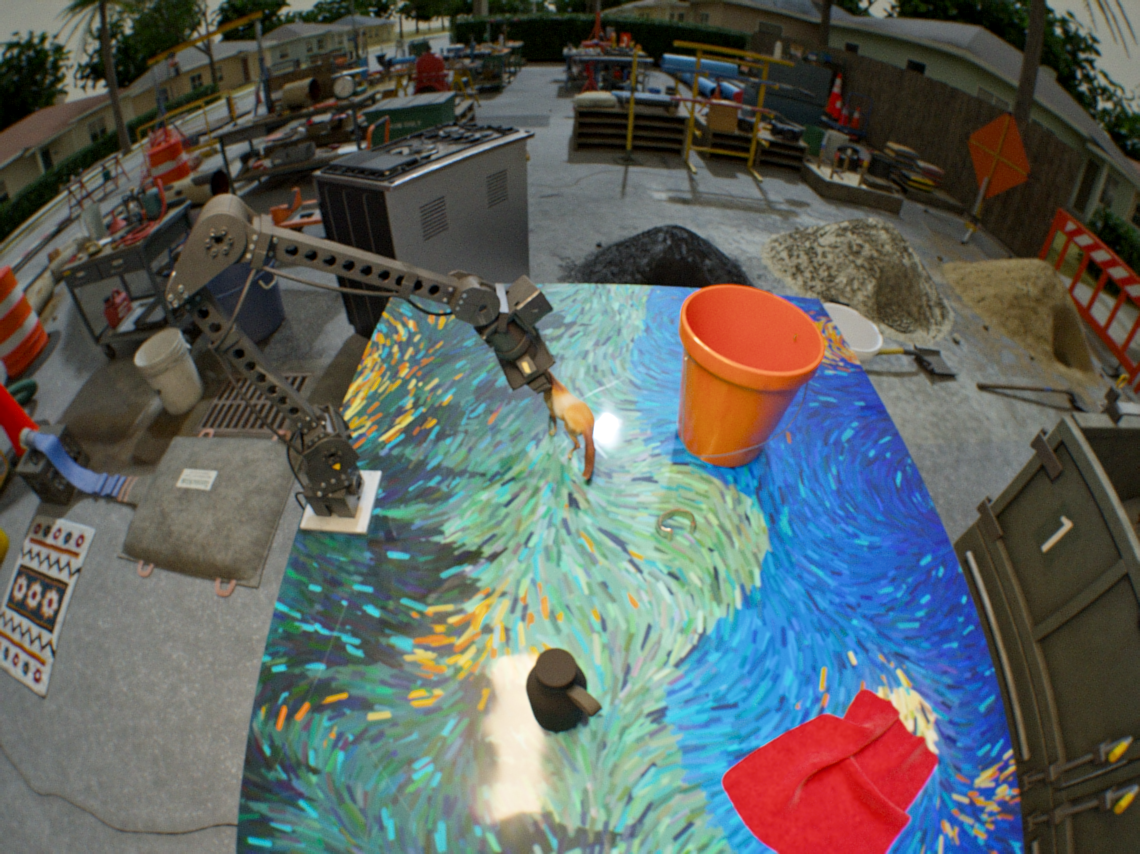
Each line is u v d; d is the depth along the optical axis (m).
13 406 1.598
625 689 0.655
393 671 0.654
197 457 1.707
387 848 0.462
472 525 0.844
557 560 0.803
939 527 0.839
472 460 0.943
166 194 2.724
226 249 0.442
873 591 0.752
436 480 0.907
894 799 0.488
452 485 0.900
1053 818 0.404
